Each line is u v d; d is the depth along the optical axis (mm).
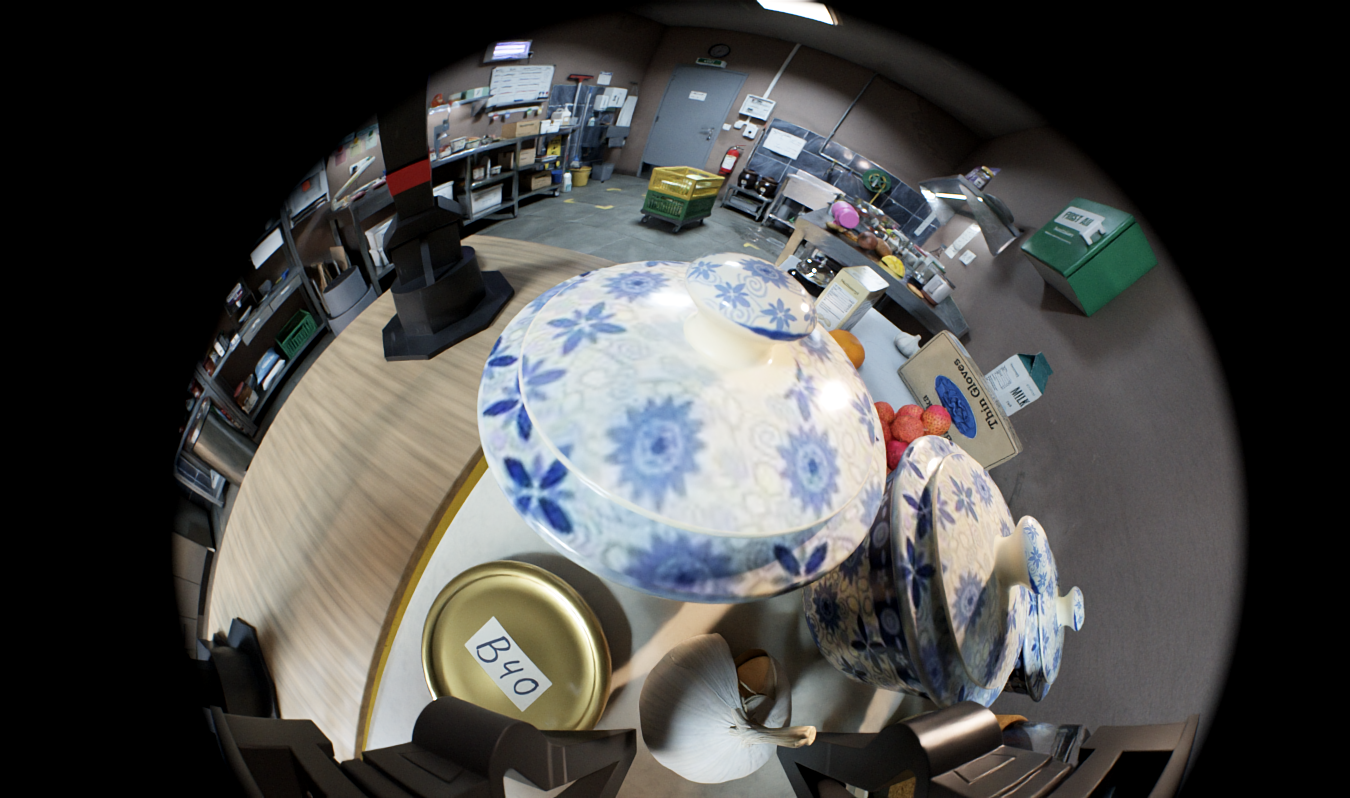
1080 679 180
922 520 79
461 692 83
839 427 67
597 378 51
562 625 105
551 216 1542
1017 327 477
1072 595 95
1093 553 229
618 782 73
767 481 56
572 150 1429
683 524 51
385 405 206
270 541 101
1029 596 105
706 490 53
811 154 1585
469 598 95
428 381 232
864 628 94
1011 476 456
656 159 2054
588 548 50
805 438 62
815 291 404
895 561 75
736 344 55
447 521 237
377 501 187
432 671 81
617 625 123
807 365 69
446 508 226
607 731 81
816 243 709
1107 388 206
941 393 362
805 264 377
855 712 145
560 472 51
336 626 138
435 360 240
